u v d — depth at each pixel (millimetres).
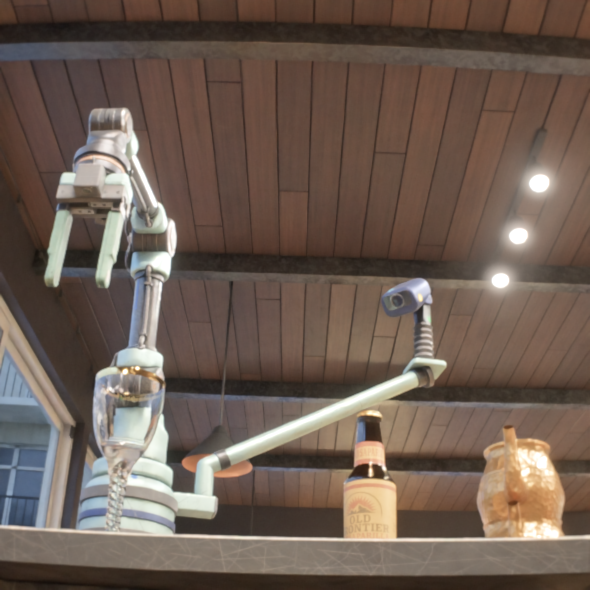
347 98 2952
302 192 3445
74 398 4647
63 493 4647
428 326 1432
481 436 5759
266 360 4823
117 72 2868
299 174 3341
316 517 7346
